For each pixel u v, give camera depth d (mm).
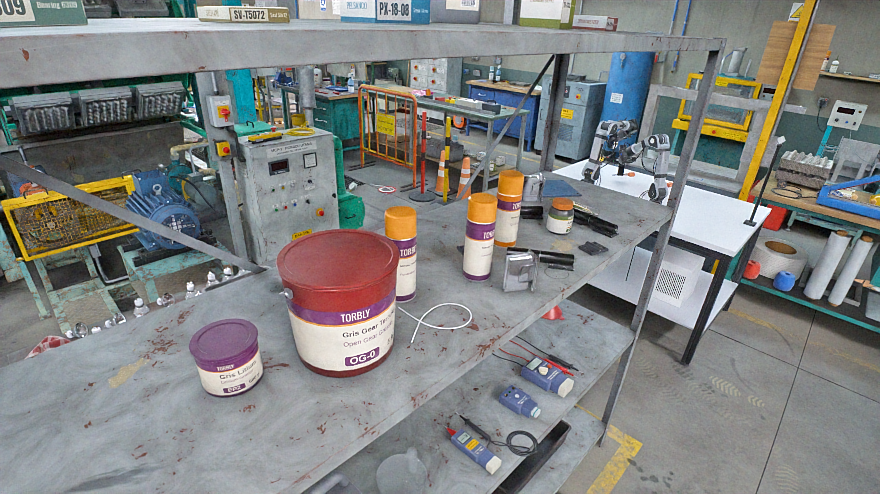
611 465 1993
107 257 3429
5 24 371
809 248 4107
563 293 1040
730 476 1952
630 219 1431
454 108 4837
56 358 765
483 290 1025
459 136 7290
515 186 1133
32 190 2484
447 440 1301
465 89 7768
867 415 2282
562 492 1870
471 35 530
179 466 598
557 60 1644
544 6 985
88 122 3391
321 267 711
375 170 5566
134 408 680
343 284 666
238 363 690
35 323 2678
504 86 6567
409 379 767
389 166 5731
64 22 400
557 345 1703
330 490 907
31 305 2837
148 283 2558
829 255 2757
